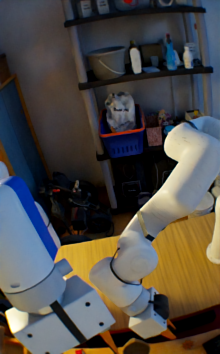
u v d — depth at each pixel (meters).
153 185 2.164
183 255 0.983
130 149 1.757
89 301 0.262
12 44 1.667
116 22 1.638
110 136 1.663
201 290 0.835
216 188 1.932
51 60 1.798
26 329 0.221
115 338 1.125
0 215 0.217
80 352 0.543
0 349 0.515
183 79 1.946
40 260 0.240
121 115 1.775
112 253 1.059
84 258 1.059
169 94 2.024
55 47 1.732
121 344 1.170
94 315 0.263
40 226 0.275
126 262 0.472
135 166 2.004
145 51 1.658
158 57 1.692
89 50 1.772
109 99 1.789
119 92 1.866
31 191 1.912
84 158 2.369
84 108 2.078
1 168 0.606
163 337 1.164
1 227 0.216
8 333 0.870
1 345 0.527
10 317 0.248
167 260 0.980
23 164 1.835
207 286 0.842
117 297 0.486
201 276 0.884
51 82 1.912
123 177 2.013
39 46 1.710
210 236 1.028
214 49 1.769
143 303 0.495
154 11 1.247
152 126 1.974
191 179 0.482
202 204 1.871
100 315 0.267
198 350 0.529
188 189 0.481
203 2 1.501
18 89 1.883
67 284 0.297
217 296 0.795
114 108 1.762
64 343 0.241
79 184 2.180
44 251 0.253
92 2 1.520
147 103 2.069
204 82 1.579
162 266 0.962
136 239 0.515
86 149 2.314
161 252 1.018
